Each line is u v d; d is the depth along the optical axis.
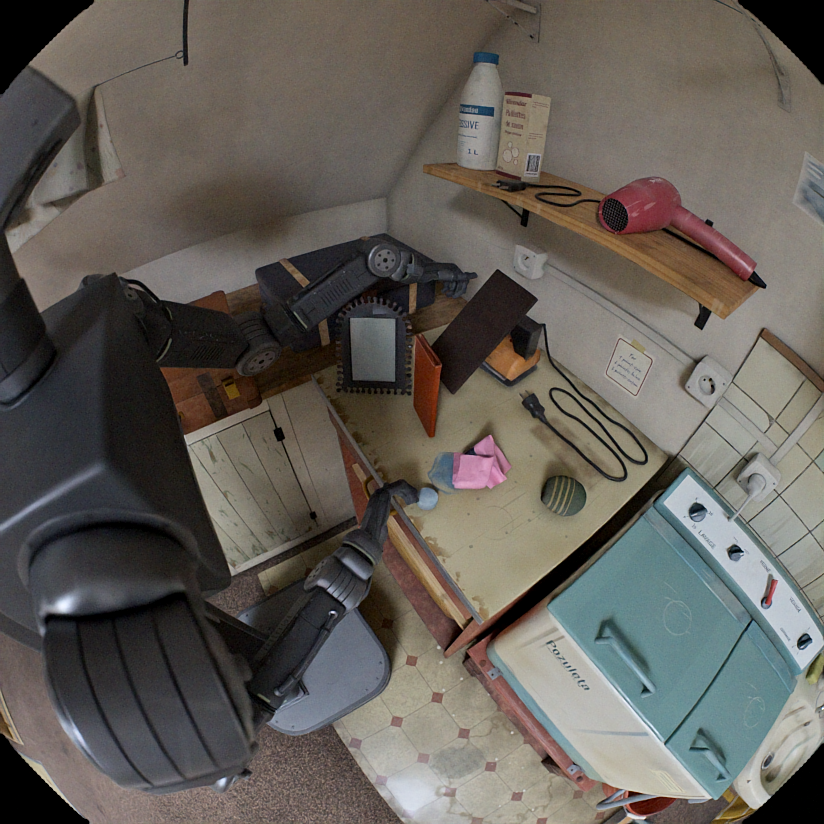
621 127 0.492
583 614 0.486
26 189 0.099
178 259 1.003
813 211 0.266
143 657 0.105
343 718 0.988
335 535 1.477
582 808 0.699
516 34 0.521
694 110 0.355
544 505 0.641
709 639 0.426
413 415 0.782
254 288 1.199
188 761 0.089
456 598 0.622
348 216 1.258
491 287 0.806
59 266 0.663
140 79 0.343
